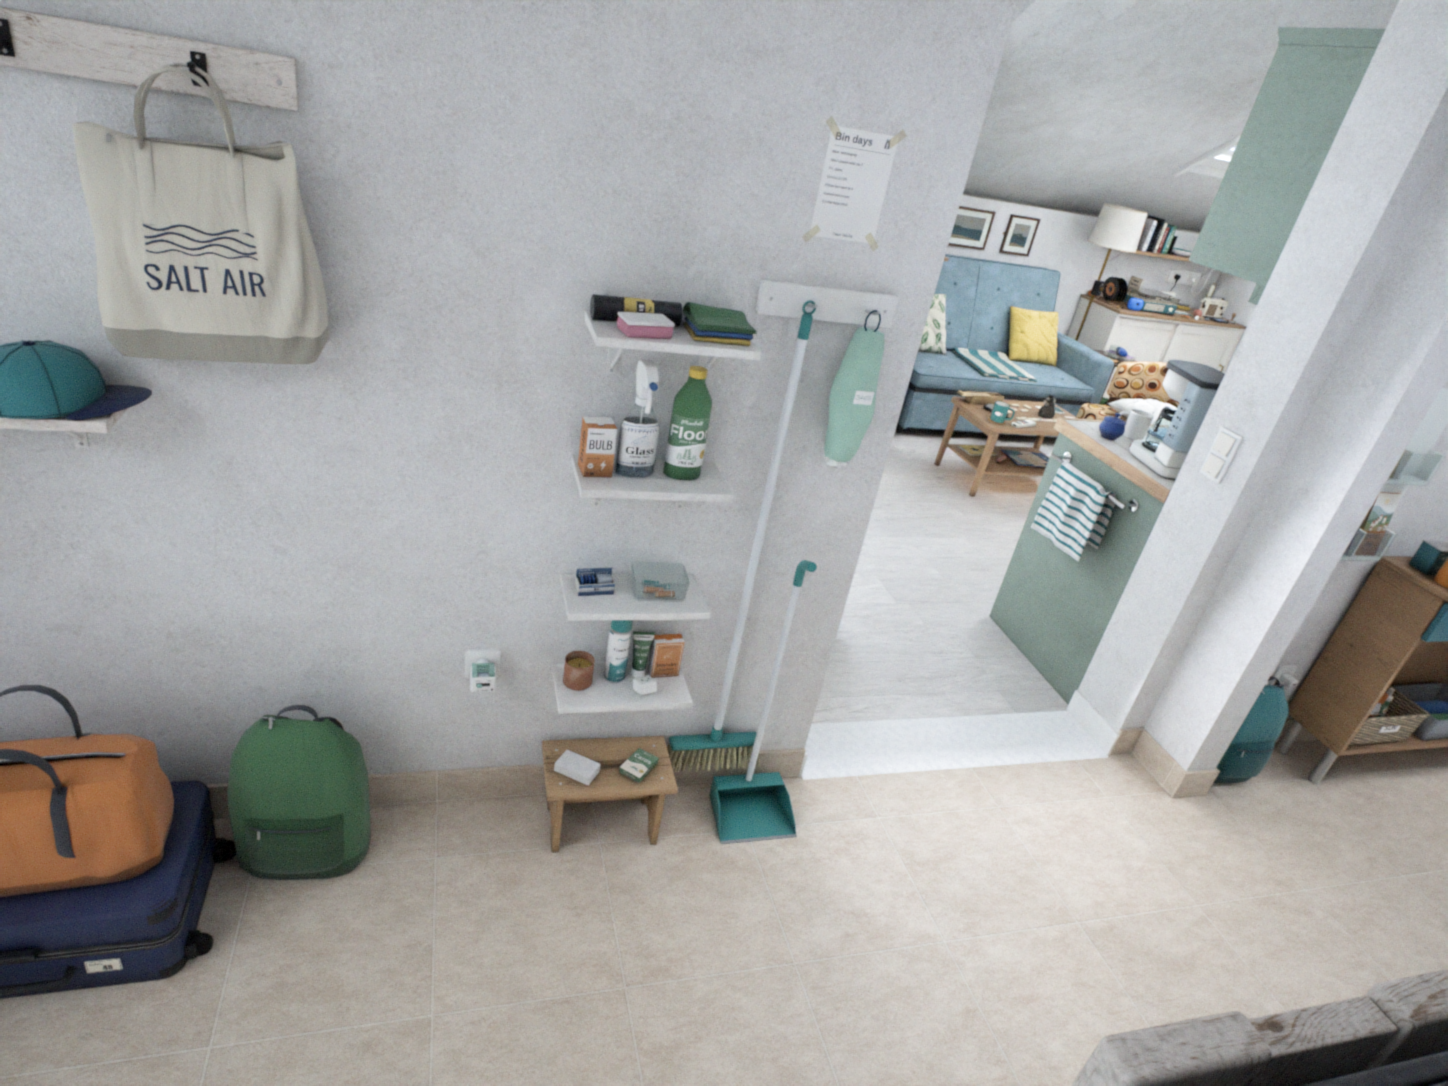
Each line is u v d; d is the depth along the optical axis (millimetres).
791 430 2020
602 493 1784
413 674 2091
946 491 4810
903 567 3933
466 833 2235
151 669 1906
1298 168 2376
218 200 1412
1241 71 4539
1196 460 2664
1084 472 3144
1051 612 3302
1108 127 5141
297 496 1794
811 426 2029
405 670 2079
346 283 1613
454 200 1590
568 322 1757
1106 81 4650
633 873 2216
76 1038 1661
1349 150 2227
